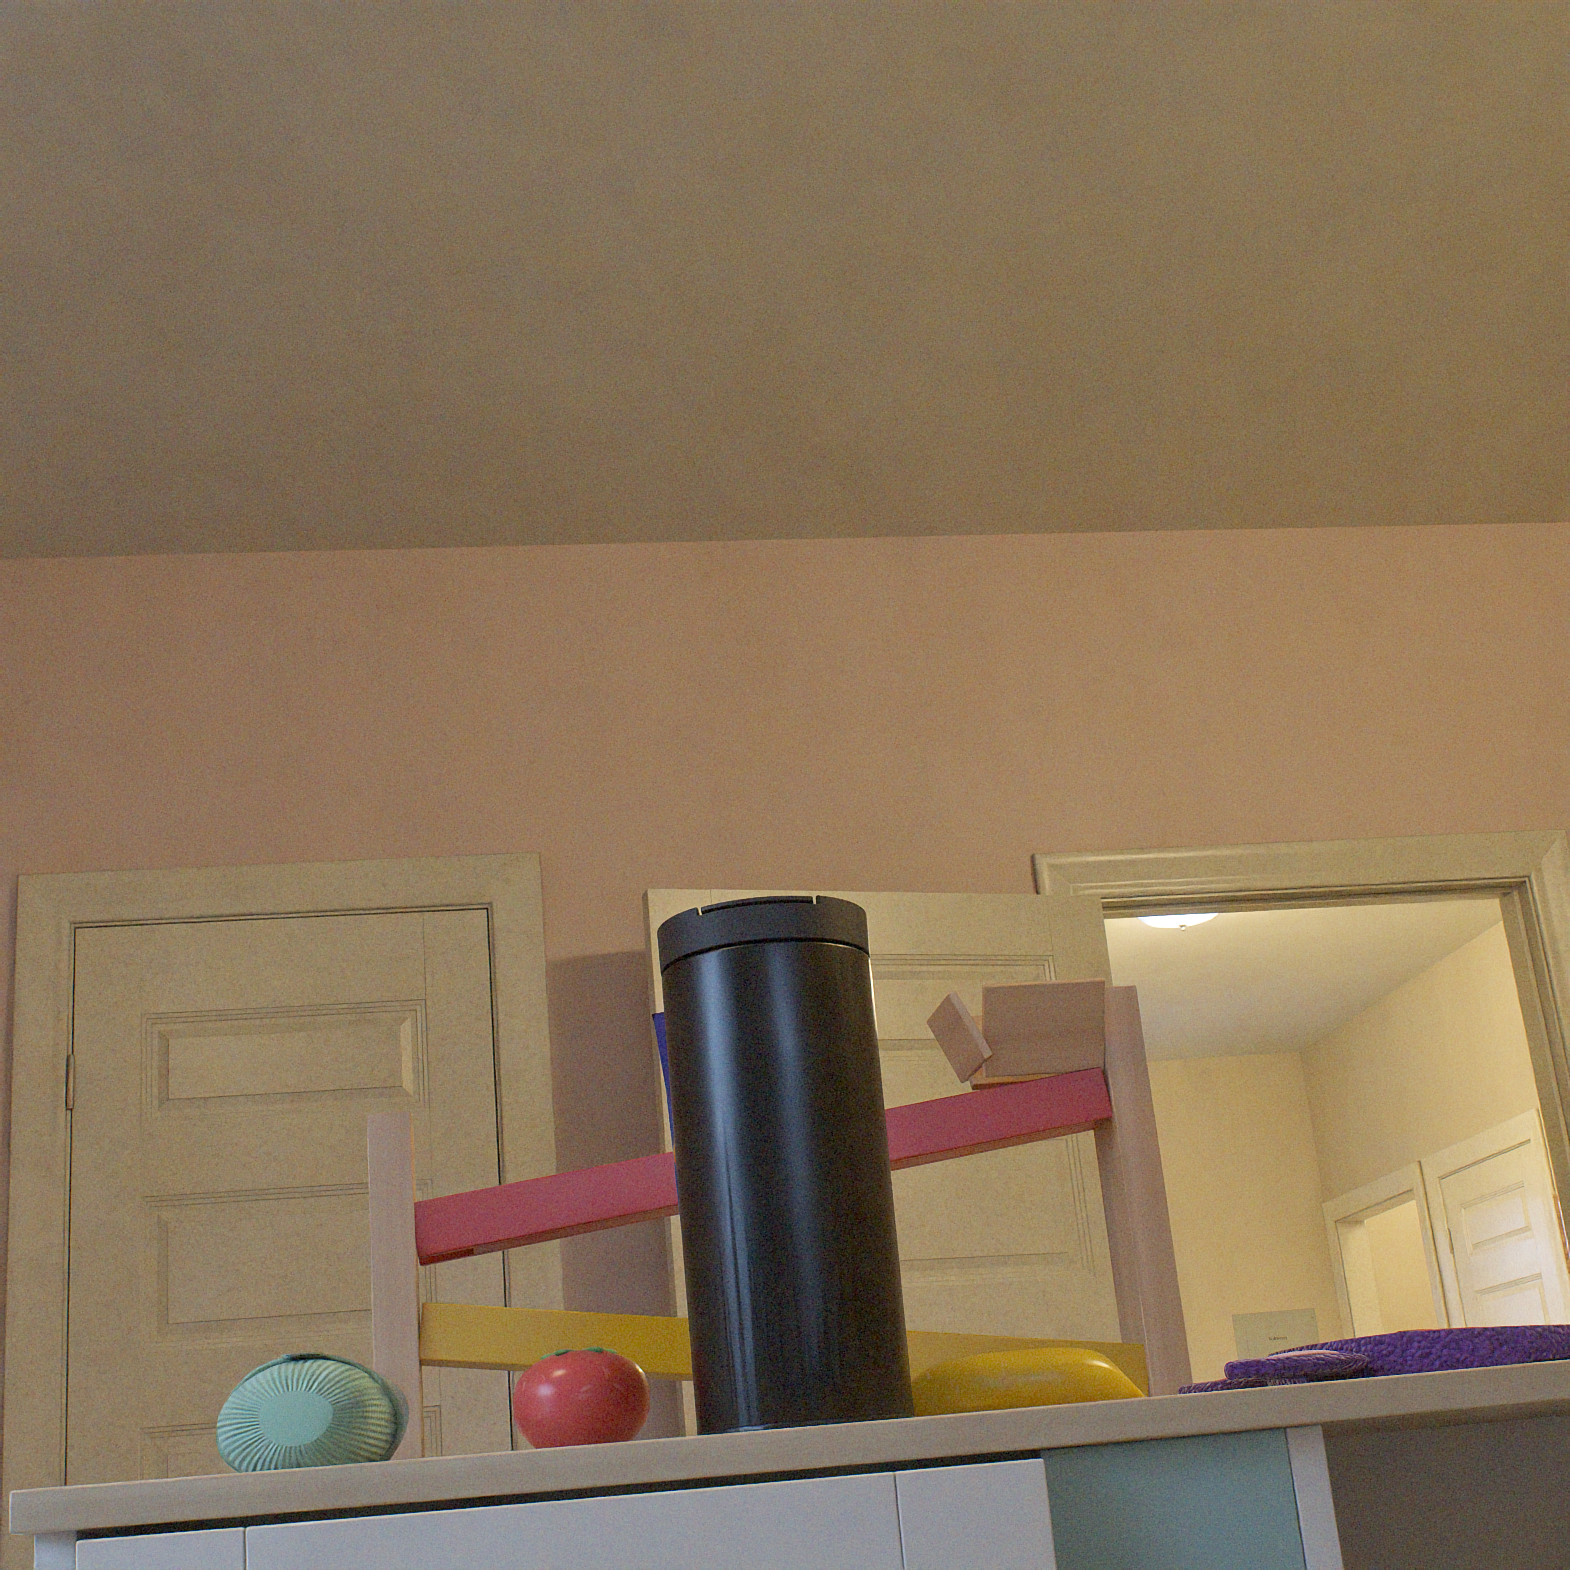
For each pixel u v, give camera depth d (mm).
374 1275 962
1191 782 4078
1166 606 4199
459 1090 3708
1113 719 4102
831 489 3964
